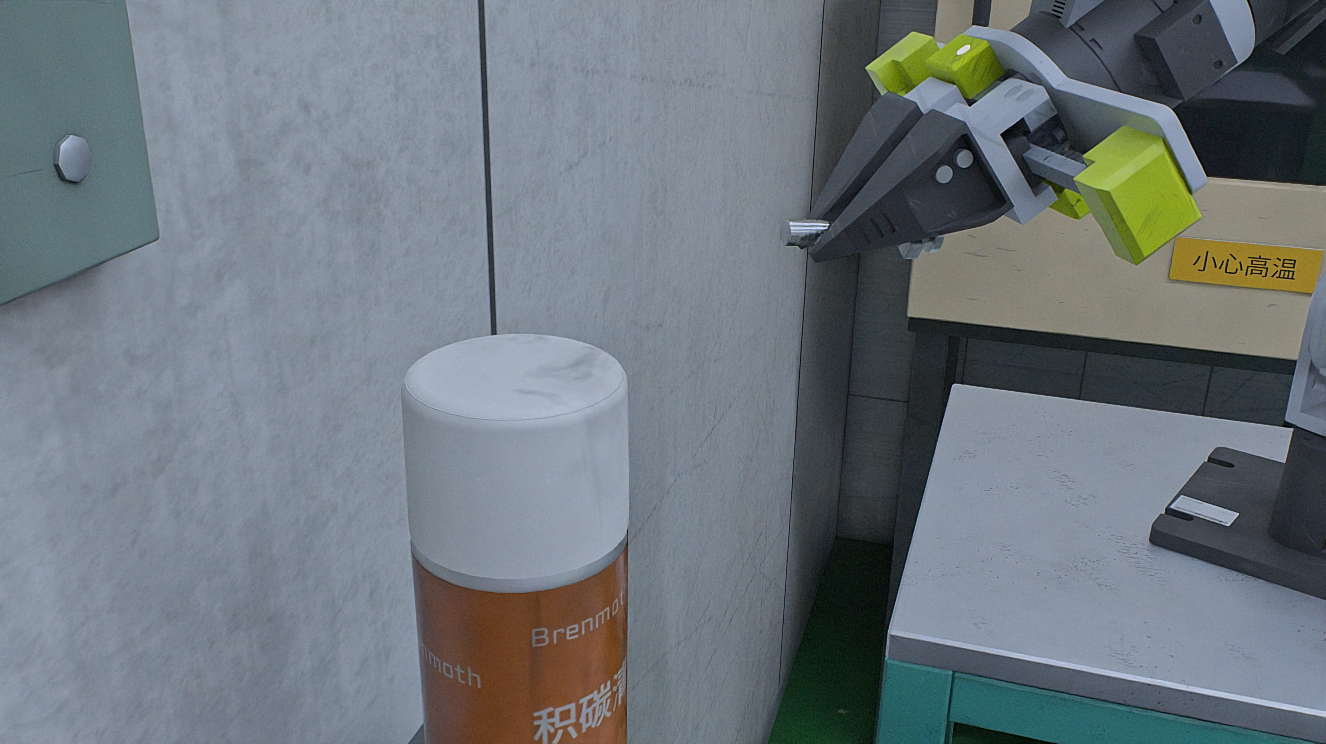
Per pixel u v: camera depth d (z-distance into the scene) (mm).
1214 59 383
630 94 798
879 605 2156
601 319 799
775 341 1444
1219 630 574
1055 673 551
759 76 1172
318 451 478
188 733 420
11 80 288
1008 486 703
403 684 580
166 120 369
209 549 418
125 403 368
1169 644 563
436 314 564
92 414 355
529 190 653
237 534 433
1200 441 763
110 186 324
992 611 586
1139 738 552
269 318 435
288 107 430
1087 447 752
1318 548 618
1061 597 598
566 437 320
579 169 723
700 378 1094
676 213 945
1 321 318
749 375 1315
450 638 345
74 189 312
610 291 810
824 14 1484
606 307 806
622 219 815
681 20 890
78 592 359
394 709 574
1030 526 661
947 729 910
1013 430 773
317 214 456
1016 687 562
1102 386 2115
